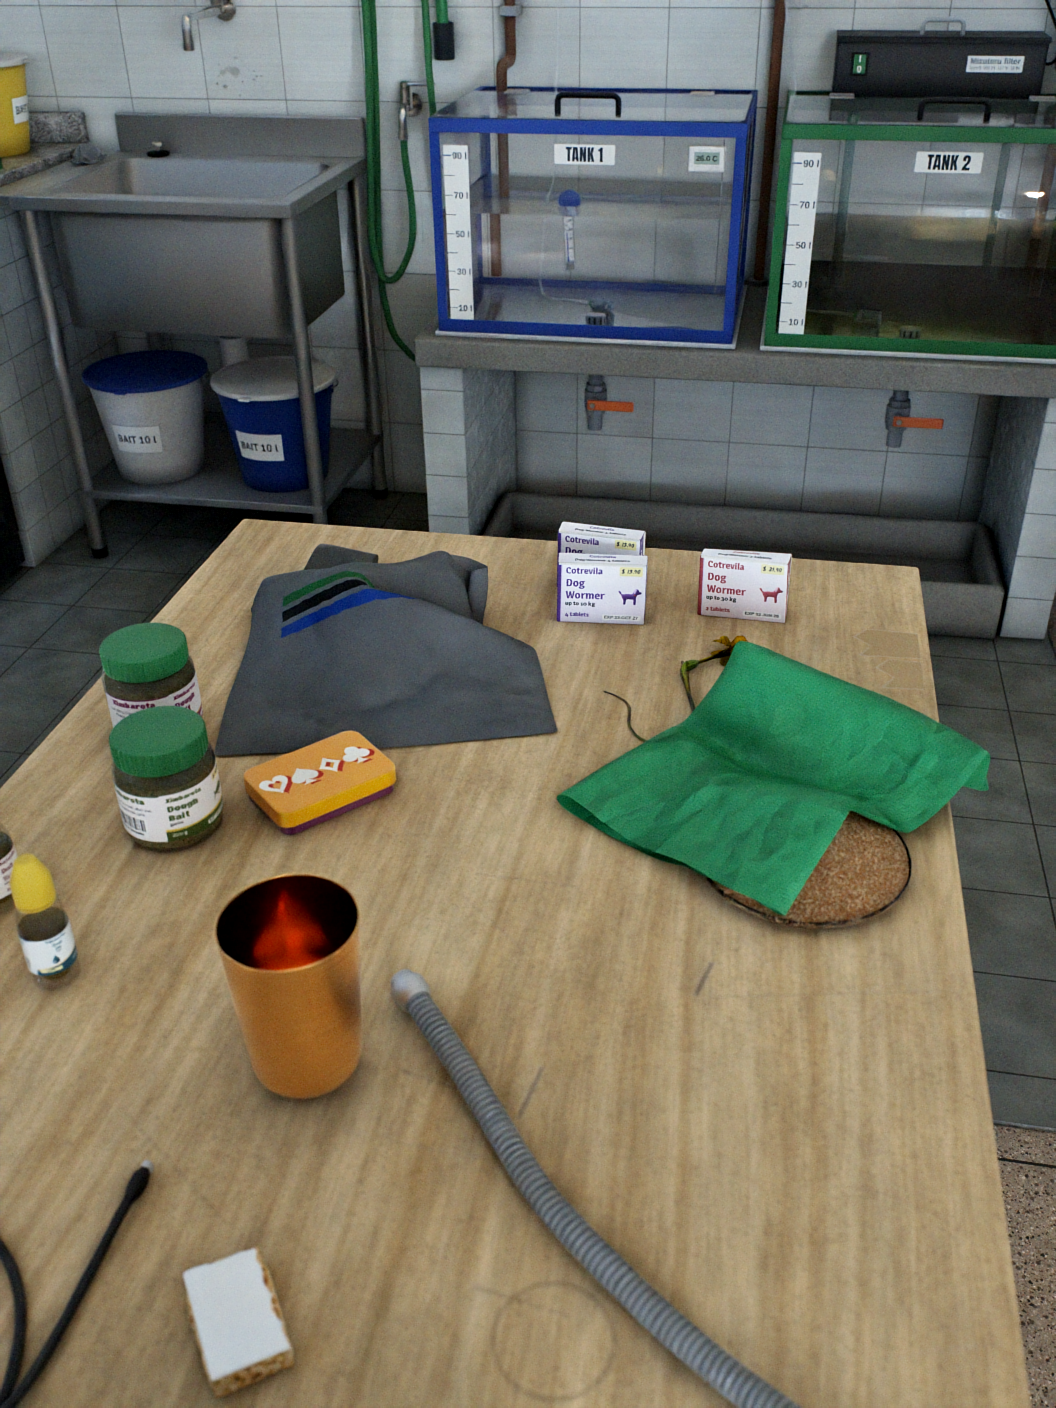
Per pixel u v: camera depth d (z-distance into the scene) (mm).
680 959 833
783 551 3186
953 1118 724
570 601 1200
